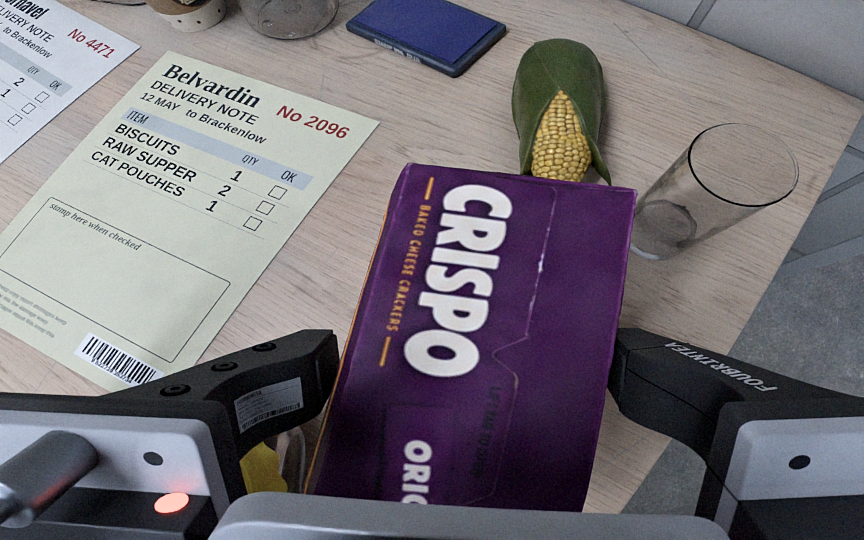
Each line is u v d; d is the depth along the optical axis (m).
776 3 0.339
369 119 0.380
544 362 0.118
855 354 1.015
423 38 0.386
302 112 0.384
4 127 0.395
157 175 0.374
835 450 0.062
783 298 1.057
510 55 0.394
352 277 0.345
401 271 0.126
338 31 0.409
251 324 0.339
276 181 0.368
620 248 0.125
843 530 0.058
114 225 0.363
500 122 0.376
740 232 0.344
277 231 0.356
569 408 0.114
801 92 0.376
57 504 0.066
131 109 0.394
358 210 0.360
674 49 0.391
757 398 0.088
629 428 0.309
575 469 0.110
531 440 0.113
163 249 0.356
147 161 0.378
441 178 0.132
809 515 0.061
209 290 0.345
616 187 0.131
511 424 0.114
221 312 0.340
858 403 0.068
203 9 0.394
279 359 0.116
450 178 0.132
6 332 0.344
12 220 0.369
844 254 0.576
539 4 0.409
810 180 0.353
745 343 1.033
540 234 0.126
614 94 0.380
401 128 0.378
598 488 0.300
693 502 0.946
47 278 0.353
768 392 0.091
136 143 0.383
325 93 0.390
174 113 0.390
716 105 0.374
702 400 0.103
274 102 0.388
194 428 0.067
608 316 0.120
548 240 0.127
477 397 0.116
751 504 0.064
